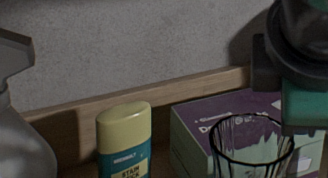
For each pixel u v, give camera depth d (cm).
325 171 66.7
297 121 26.2
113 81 64.7
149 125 56.9
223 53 72.4
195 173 58.5
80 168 64.3
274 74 27.6
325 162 68.5
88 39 60.8
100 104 63.0
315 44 23.3
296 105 25.9
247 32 73.3
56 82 60.7
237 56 74.0
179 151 62.5
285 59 24.6
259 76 27.8
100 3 60.0
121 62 64.3
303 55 24.7
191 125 60.0
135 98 65.4
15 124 44.4
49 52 58.9
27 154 44.8
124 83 65.6
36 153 45.5
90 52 61.6
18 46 41.7
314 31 22.4
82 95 63.1
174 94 68.4
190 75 70.0
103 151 54.1
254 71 27.6
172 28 66.4
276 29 25.9
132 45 64.2
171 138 64.5
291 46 25.4
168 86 67.5
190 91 69.7
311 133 28.0
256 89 29.4
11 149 44.0
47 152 46.8
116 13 61.5
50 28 57.9
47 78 59.9
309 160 63.2
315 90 26.1
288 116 25.9
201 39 69.5
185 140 60.1
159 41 66.1
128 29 63.1
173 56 68.1
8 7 54.7
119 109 55.1
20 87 58.6
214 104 64.5
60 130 61.4
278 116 62.9
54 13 57.5
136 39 64.2
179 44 67.9
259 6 72.8
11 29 55.7
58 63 59.9
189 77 69.5
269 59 27.9
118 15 61.8
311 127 27.1
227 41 72.0
